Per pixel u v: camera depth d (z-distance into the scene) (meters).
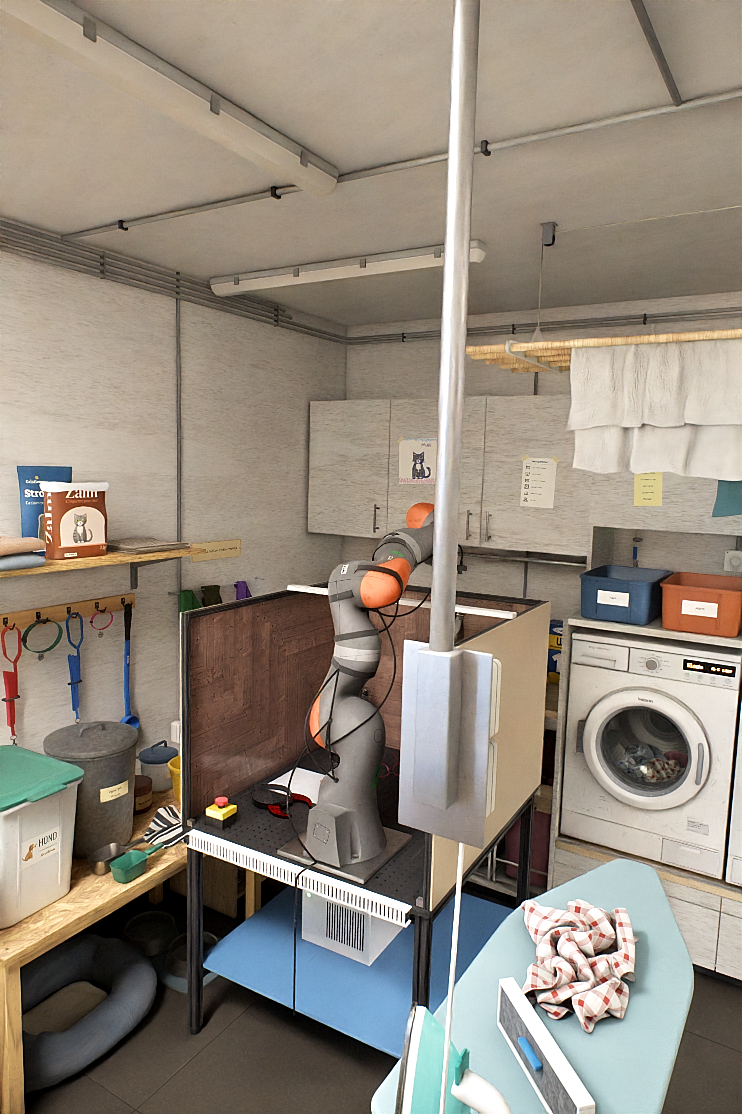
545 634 2.602
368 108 1.566
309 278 2.793
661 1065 1.202
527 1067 1.174
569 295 3.179
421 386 3.821
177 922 2.990
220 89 1.504
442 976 2.382
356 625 2.125
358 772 2.094
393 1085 1.149
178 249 2.651
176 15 1.258
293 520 3.764
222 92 1.516
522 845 2.716
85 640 2.756
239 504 3.410
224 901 3.047
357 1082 2.242
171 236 2.500
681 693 2.693
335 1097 2.187
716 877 2.689
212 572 3.298
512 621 2.276
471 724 0.769
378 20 1.256
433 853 1.889
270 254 2.682
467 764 0.776
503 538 3.283
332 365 3.935
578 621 2.852
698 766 2.600
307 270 2.790
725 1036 2.467
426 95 1.505
